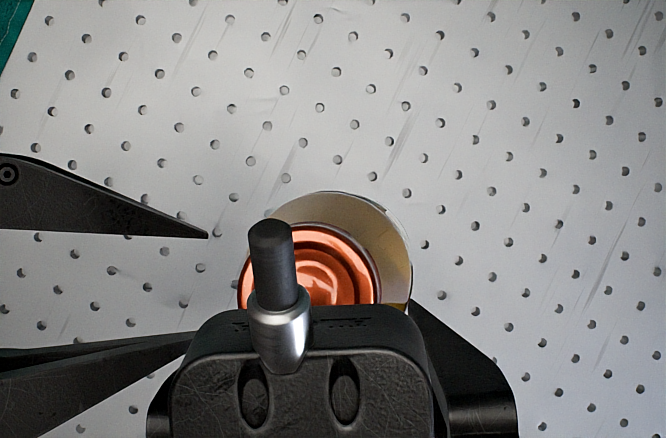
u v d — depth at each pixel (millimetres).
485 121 635
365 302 249
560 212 643
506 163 638
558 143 640
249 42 619
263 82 622
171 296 625
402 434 171
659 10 640
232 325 182
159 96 617
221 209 625
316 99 625
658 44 641
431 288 639
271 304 161
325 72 625
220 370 169
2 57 604
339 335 174
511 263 642
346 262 250
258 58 621
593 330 650
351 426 170
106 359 272
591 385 652
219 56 618
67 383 266
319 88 625
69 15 609
